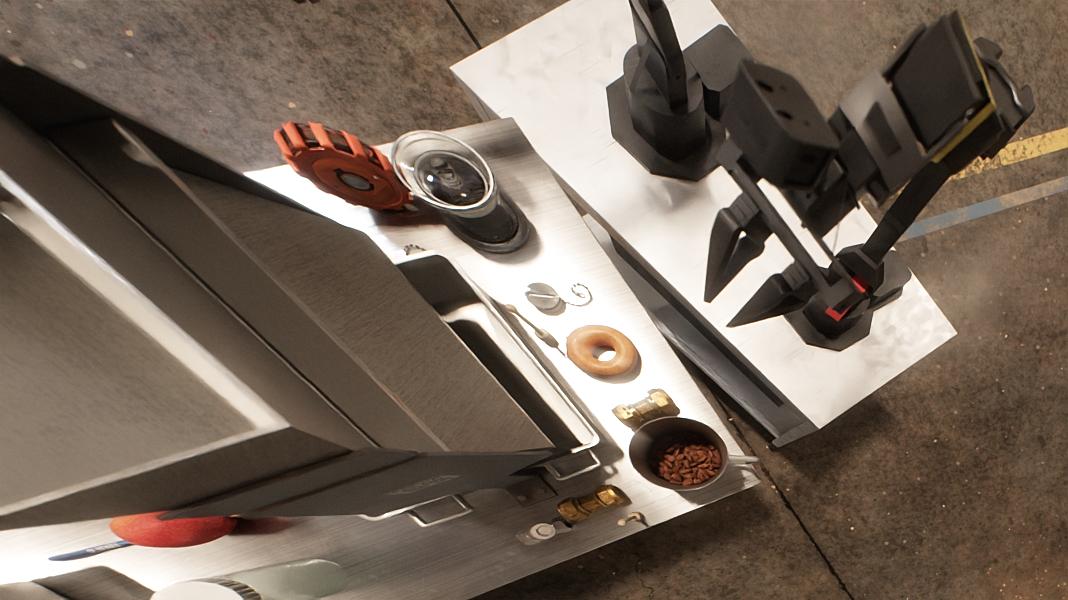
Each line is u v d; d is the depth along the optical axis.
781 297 0.278
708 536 1.425
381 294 0.363
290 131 0.371
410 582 0.571
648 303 1.015
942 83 0.198
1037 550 1.860
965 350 1.512
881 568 1.654
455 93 0.979
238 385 0.187
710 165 0.662
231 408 0.283
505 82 0.579
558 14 0.576
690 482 0.589
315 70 0.910
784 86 0.170
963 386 1.547
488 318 0.519
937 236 1.378
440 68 0.962
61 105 0.230
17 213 0.239
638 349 0.575
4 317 0.219
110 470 0.225
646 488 0.626
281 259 0.307
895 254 0.735
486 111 0.606
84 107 0.234
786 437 1.117
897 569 1.677
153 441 0.244
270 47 0.885
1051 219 1.474
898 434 1.524
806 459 1.451
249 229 0.298
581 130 0.614
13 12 0.788
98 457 0.223
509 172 0.491
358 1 0.902
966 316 1.479
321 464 0.251
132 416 0.241
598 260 0.537
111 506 0.206
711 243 0.276
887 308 0.808
